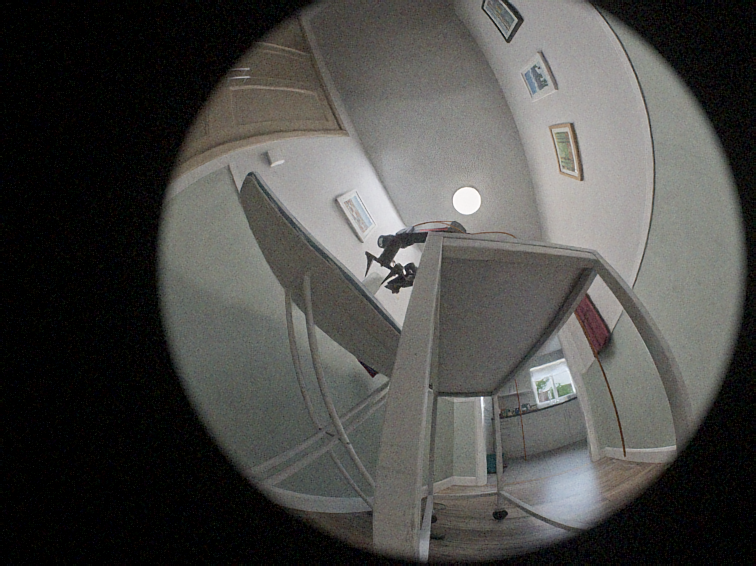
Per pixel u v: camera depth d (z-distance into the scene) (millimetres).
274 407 248
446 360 540
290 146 548
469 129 1273
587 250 289
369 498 244
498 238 288
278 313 434
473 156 1422
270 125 380
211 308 161
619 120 279
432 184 1587
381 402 464
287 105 454
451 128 1272
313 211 719
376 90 1001
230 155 203
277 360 358
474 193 1574
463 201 1581
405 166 1479
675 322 247
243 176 303
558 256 267
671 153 140
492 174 1514
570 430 1726
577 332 1377
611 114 297
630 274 541
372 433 569
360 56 713
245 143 259
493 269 316
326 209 815
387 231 1438
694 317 149
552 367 3345
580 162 665
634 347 513
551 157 948
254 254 377
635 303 169
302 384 316
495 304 370
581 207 849
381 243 718
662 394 213
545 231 1688
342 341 586
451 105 1140
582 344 1271
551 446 1678
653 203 306
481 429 1185
